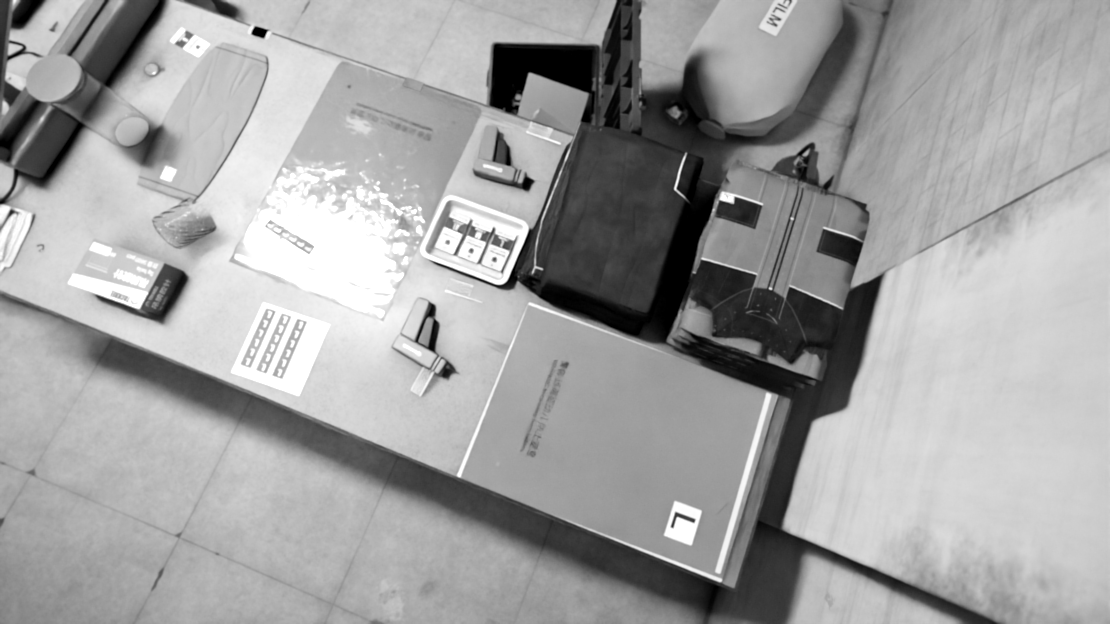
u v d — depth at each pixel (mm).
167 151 1256
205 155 1253
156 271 1132
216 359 1150
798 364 979
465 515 1787
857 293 1207
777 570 1366
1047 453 578
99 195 1236
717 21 1957
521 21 2216
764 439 1101
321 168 1249
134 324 1168
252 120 1278
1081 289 613
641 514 1070
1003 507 607
